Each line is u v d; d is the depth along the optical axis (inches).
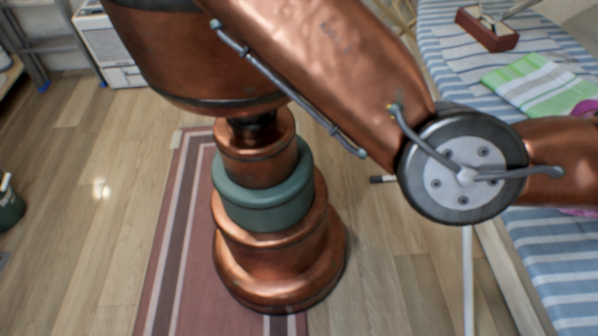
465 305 43.50
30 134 80.91
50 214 66.24
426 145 10.67
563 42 33.70
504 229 51.48
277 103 24.12
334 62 10.94
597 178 10.90
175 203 65.89
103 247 61.12
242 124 32.08
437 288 53.33
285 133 32.96
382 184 66.17
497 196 11.08
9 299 56.15
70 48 82.64
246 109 23.51
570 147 10.90
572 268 19.90
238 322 51.65
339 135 12.38
